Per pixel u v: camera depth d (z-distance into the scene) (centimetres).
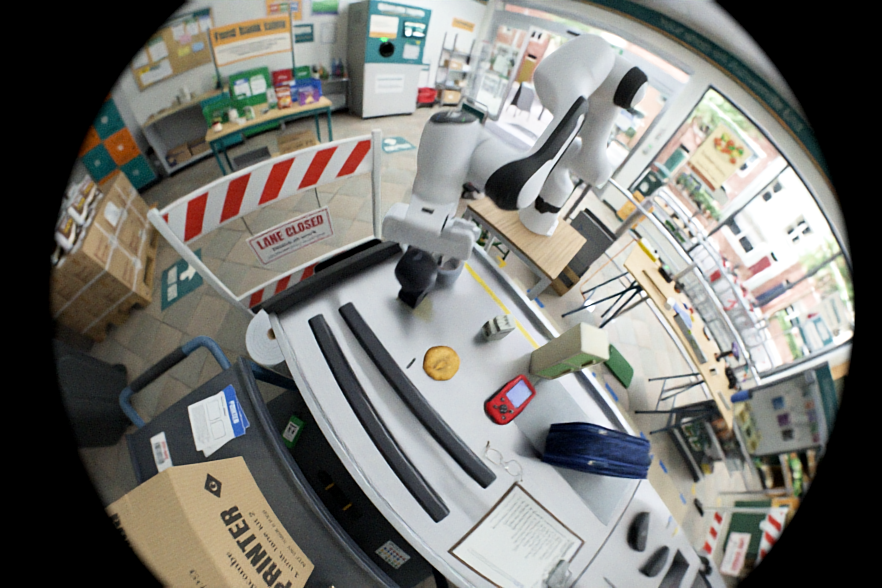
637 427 145.3
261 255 86.4
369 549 47.7
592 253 151.3
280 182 67.3
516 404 49.9
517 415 49.0
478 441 46.0
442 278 61.5
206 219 54.1
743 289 148.2
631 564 31.3
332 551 25.5
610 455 33.9
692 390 182.3
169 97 95.4
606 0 115.0
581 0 135.8
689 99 138.0
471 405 49.8
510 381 52.9
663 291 115.3
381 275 60.8
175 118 121.2
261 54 90.7
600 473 34.4
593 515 39.8
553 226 85.8
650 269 122.5
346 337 50.6
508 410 48.6
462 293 64.0
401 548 50.2
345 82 261.7
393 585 24.4
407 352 52.5
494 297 65.8
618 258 253.6
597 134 46.1
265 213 161.8
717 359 100.6
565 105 25.4
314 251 155.6
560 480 44.1
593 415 54.5
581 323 41.8
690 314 115.6
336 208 181.3
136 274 82.8
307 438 61.4
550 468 45.4
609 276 227.6
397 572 45.0
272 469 30.3
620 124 227.0
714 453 121.1
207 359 98.8
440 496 38.4
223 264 130.2
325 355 43.6
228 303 119.3
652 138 211.3
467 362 54.7
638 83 23.9
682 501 113.0
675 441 140.1
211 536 11.5
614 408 54.6
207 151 176.2
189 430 26.9
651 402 160.6
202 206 49.8
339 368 43.0
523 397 51.1
